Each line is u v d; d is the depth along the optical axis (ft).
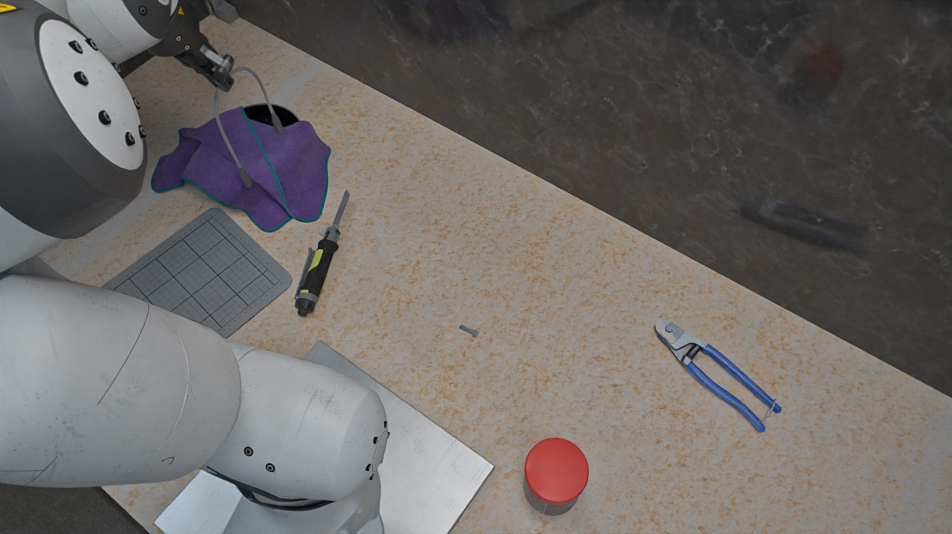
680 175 2.984
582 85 2.947
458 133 3.845
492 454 2.900
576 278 3.338
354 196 3.644
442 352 3.154
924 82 2.039
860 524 2.710
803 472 2.821
